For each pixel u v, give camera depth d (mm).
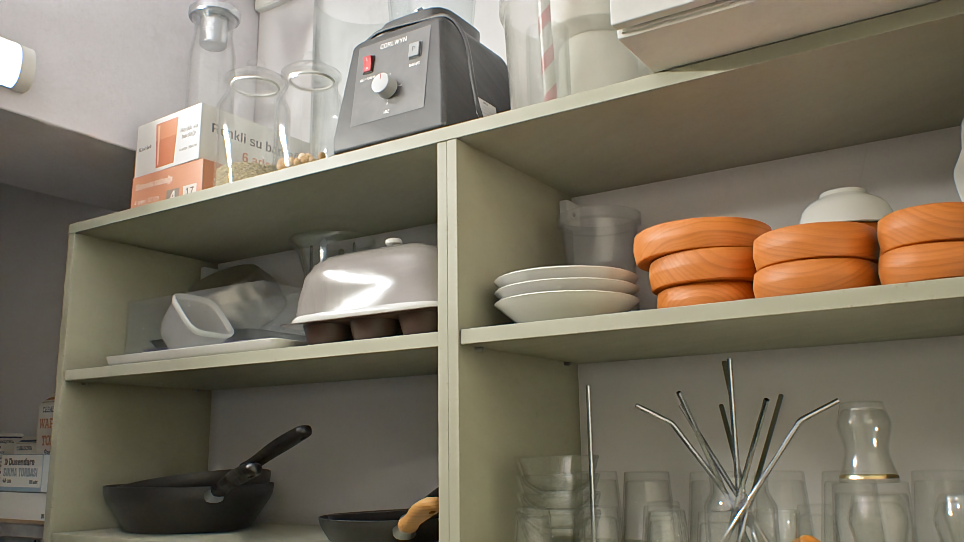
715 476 928
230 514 1386
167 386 1602
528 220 1213
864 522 1042
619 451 1229
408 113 1167
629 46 880
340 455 1508
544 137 1081
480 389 1053
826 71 900
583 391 1276
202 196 1329
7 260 2247
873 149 1110
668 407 1201
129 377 1406
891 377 1053
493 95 1266
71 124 1439
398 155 1139
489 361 1078
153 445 1587
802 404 1105
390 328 1154
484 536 1020
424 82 1167
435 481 1391
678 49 888
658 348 1101
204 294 1513
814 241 827
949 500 997
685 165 1196
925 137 1079
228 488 1293
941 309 817
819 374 1100
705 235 935
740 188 1198
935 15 793
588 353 1147
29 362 2109
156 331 1625
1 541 2046
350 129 1222
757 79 918
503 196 1161
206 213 1399
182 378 1437
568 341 1015
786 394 1118
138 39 1575
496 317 1106
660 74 938
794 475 1095
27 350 2122
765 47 878
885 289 782
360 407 1502
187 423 1658
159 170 1463
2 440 1940
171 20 1645
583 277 981
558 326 959
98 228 1481
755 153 1151
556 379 1224
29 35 1394
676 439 1187
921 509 1012
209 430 1700
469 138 1080
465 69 1211
